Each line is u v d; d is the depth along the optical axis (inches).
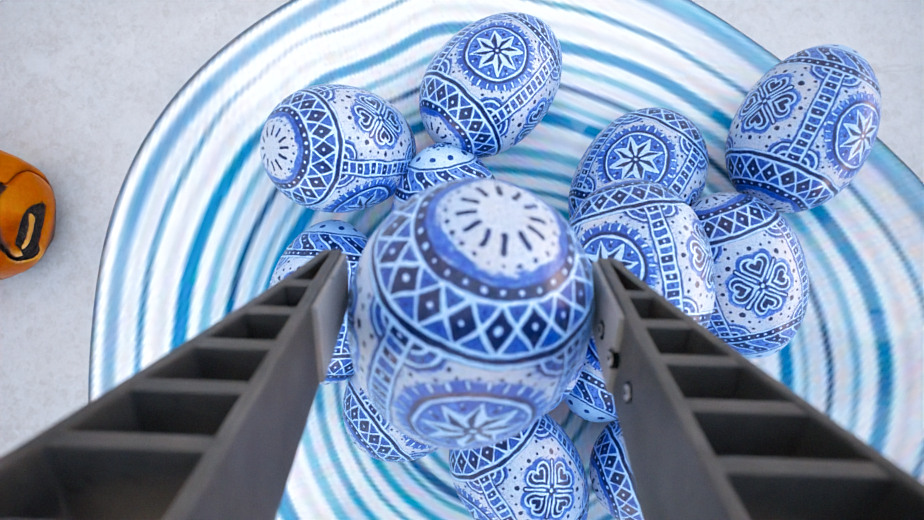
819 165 8.63
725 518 2.42
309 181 8.59
